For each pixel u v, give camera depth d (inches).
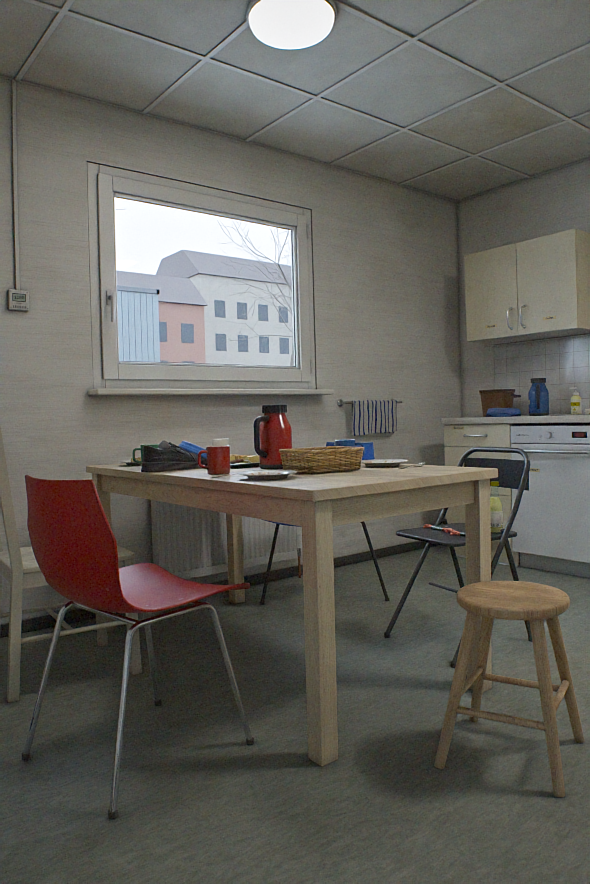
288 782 65.66
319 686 68.26
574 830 55.81
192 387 137.16
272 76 116.65
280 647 105.79
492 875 50.67
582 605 122.72
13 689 86.38
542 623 64.07
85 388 122.75
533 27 102.22
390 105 129.07
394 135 142.67
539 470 147.59
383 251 171.12
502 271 164.37
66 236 119.99
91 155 122.57
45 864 53.29
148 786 65.40
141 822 59.26
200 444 138.20
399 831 56.98
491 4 96.15
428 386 182.63
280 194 150.23
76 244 121.19
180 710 83.17
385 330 171.87
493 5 96.40
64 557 64.84
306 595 69.25
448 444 167.75
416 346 179.38
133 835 57.30
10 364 114.28
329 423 160.27
